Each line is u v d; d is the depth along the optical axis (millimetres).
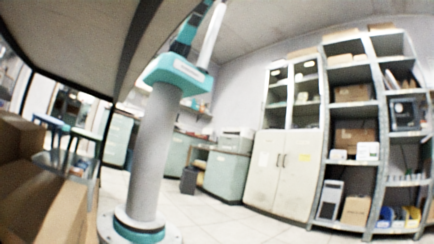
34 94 1189
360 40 1077
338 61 1300
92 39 253
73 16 165
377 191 664
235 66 3304
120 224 510
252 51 2988
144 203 599
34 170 170
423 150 492
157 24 215
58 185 204
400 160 754
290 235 932
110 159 1663
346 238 719
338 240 722
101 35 241
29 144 275
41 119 537
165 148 706
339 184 957
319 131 1241
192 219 1053
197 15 675
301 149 1313
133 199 589
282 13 1898
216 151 1937
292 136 1426
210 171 1923
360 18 1301
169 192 1613
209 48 743
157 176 662
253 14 2080
